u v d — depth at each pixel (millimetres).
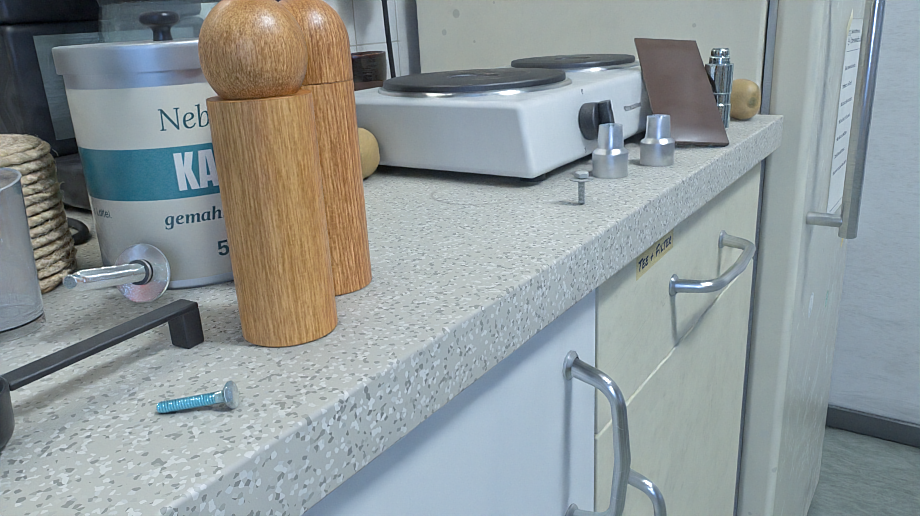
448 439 396
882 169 1648
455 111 619
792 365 1055
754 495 1095
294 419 273
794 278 976
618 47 1014
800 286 1015
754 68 924
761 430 1059
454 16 1146
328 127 366
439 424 386
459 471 410
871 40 874
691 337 768
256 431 267
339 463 292
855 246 1726
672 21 963
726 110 791
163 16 411
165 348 340
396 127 660
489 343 378
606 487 615
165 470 246
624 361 609
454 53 1166
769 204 961
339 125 369
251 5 296
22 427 278
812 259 1073
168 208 399
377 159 661
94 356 336
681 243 694
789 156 931
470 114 611
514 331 399
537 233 483
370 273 409
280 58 299
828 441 1813
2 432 257
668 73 781
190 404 281
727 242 800
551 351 489
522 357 455
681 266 704
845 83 1096
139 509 227
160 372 316
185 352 335
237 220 318
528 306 409
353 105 378
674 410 753
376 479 347
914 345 1716
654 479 728
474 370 369
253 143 304
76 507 229
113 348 343
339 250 385
